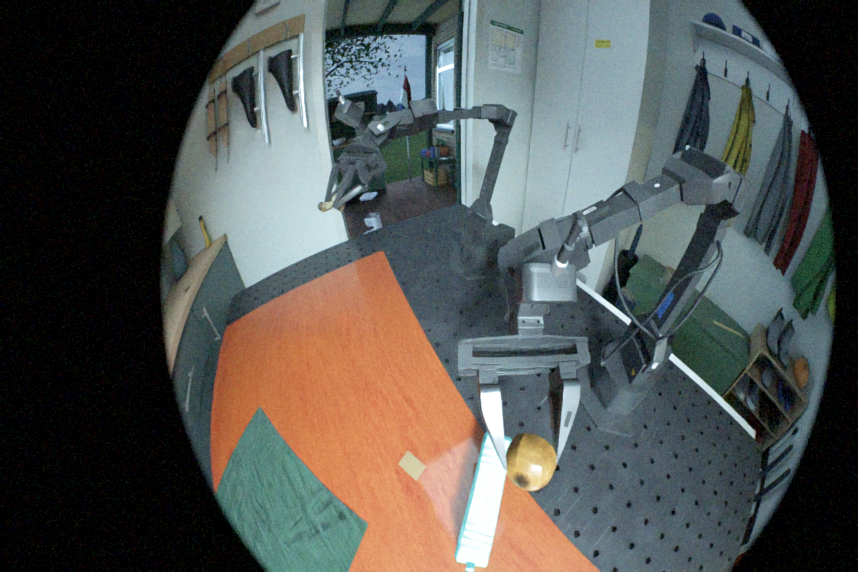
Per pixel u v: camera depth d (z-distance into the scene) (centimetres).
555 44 115.6
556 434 20.8
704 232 24.6
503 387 46.4
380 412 39.2
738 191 16.7
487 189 68.1
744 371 80.5
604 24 85.1
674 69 89.4
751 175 72.4
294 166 77.7
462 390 45.2
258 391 33.6
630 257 150.0
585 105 119.0
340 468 29.2
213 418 20.7
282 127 64.6
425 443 36.3
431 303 63.4
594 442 37.5
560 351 26.7
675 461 31.8
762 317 82.1
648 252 152.6
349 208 303.8
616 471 32.8
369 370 45.7
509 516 28.2
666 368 48.4
